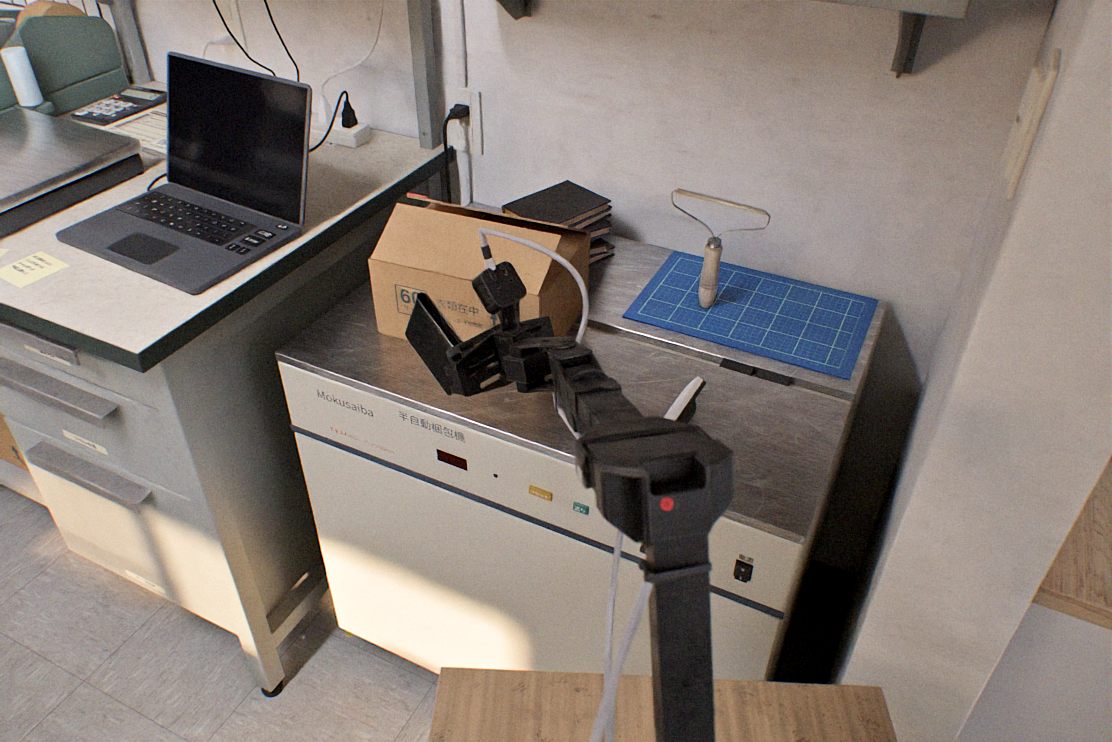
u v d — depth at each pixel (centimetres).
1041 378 71.9
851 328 134.9
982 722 103.9
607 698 54.4
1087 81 59.0
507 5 139.5
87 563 194.5
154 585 164.6
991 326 71.4
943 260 136.1
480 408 119.0
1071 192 63.2
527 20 146.1
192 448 128.0
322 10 164.2
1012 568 83.6
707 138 142.9
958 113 123.5
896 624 94.6
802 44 128.0
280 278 131.9
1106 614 87.0
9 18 171.5
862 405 157.4
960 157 126.6
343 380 125.0
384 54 163.2
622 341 132.1
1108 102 59.1
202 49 172.4
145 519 149.7
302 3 165.4
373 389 122.9
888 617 94.5
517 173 164.2
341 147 165.0
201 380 131.7
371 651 176.8
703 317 137.1
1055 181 63.3
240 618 153.2
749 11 128.9
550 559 125.8
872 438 160.4
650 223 156.8
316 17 165.7
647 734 87.1
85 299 121.4
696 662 61.1
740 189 145.2
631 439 65.2
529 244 92.3
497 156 164.2
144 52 192.4
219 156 141.0
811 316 137.6
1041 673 95.7
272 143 134.7
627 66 142.4
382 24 159.7
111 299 121.4
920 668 96.6
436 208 138.3
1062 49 77.8
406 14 156.2
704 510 58.6
